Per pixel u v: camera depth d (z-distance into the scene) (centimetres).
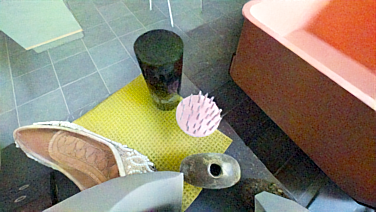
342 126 16.5
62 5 137.1
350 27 29.5
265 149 25.0
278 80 20.8
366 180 17.6
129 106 28.4
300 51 16.0
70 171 19.8
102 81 141.0
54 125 19.7
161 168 23.1
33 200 15.2
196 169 17.0
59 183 21.9
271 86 22.7
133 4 208.3
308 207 21.2
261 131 27.2
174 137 25.6
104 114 27.4
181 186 9.2
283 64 18.7
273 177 22.9
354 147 16.6
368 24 27.5
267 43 19.0
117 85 139.1
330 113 16.9
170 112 27.9
